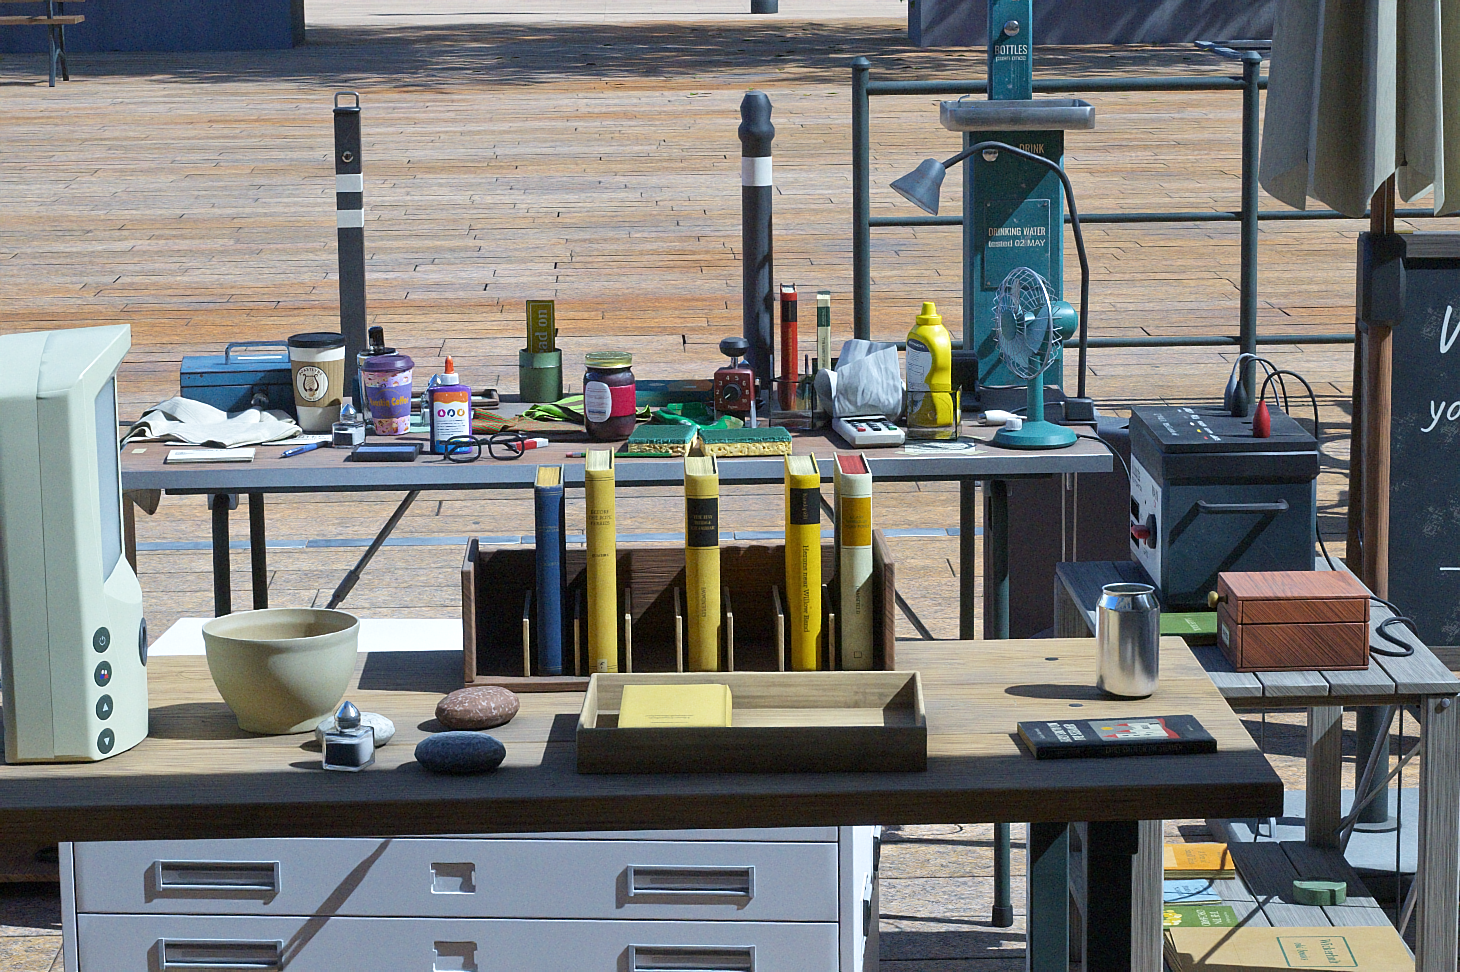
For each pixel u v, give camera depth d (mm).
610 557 3868
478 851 4521
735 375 5640
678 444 5445
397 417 5668
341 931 4555
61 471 3541
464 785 3498
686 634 4050
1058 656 4011
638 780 3508
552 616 3881
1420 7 5519
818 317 5773
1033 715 3745
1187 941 4831
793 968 4514
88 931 4582
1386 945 4802
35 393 3527
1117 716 3736
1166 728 3635
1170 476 4940
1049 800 3468
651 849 4502
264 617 3804
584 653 4002
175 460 5441
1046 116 9796
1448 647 6534
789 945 4509
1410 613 6550
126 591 3663
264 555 6039
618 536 8728
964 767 3541
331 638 3676
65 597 3564
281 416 5732
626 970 4533
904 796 3463
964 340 10196
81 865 4567
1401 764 4900
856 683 3752
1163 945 4879
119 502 3750
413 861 4531
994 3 10037
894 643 3877
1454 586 6546
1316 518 5001
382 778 3528
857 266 10406
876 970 5131
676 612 3908
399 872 4535
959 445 5515
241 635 3791
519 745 3649
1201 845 5344
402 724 3742
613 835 4503
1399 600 6552
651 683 3757
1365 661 4625
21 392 3527
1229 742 3624
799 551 3873
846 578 3881
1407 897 5138
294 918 4557
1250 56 10329
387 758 3605
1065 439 5479
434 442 5490
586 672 3911
